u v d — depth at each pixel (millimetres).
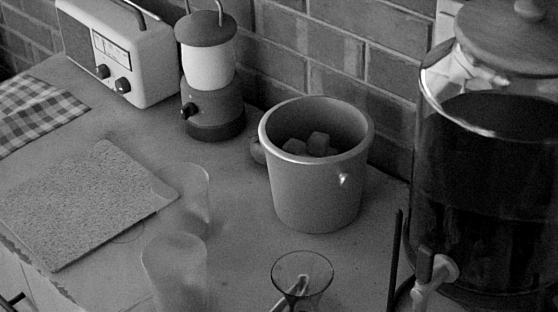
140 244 1112
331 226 1110
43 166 1250
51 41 1770
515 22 710
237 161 1245
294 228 1122
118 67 1324
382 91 1147
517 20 709
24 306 1268
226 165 1239
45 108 1358
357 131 1119
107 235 1119
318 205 1077
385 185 1192
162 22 1317
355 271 1061
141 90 1317
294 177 1051
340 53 1161
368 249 1092
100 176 1219
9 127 1304
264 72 1303
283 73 1272
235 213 1155
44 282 1081
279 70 1275
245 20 1271
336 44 1158
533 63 670
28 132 1315
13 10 1830
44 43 1796
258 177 1215
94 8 1362
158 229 1134
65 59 1494
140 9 1340
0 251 1206
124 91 1314
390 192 1179
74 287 1052
